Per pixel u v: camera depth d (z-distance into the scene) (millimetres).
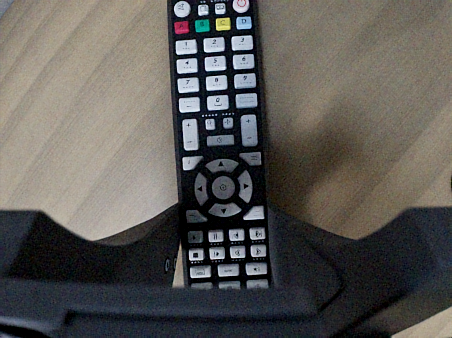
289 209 159
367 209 158
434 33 148
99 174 160
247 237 139
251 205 139
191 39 138
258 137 138
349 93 153
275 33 151
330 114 154
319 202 159
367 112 154
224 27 135
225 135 137
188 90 137
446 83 150
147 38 152
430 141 154
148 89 155
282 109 155
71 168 160
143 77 155
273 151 157
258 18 150
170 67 140
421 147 154
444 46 148
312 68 152
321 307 71
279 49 152
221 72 138
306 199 159
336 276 61
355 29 149
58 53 154
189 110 137
